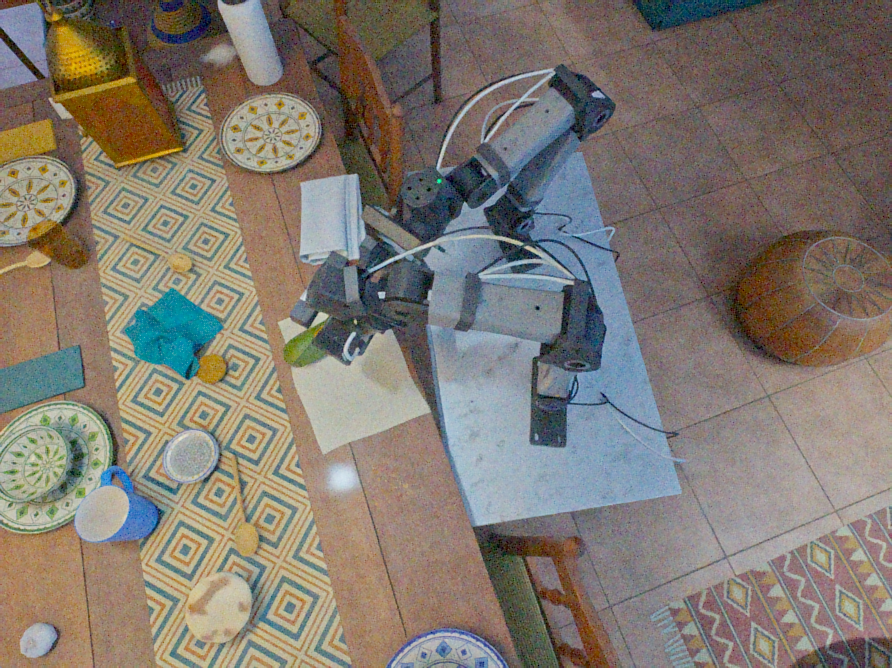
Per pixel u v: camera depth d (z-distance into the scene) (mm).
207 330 1074
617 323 1146
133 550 934
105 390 1036
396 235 814
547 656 1138
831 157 2155
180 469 975
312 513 956
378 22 1795
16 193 1185
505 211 1083
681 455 1728
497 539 1234
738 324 1893
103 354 1062
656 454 1048
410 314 679
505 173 871
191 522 949
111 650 880
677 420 1768
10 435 937
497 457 1044
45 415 999
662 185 2100
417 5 1822
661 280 1952
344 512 959
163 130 1160
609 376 1104
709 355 1850
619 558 1617
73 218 1173
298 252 1147
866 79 2304
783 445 1741
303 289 1116
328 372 1051
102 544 937
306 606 903
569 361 708
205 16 1656
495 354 1119
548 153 971
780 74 2310
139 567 925
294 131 1252
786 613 1561
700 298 1928
